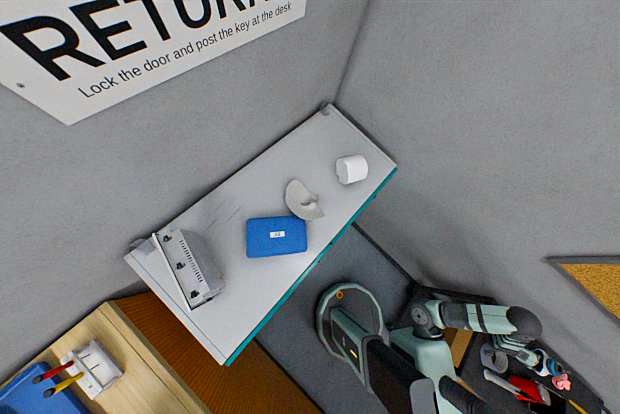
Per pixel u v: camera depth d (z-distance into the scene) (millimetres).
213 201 672
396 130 856
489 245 931
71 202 363
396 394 630
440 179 870
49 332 589
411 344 730
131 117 337
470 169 746
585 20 387
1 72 208
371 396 1525
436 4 513
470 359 963
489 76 536
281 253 620
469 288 1286
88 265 512
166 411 622
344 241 1855
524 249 818
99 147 333
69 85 252
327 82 782
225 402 753
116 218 470
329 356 1548
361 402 1500
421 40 585
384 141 943
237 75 438
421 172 916
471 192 809
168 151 445
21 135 254
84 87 263
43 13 201
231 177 709
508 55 487
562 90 465
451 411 654
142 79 306
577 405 1000
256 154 766
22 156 269
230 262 626
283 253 623
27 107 241
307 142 820
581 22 391
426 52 596
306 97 741
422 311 767
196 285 464
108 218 452
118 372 618
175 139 436
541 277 852
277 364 1424
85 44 237
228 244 641
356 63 774
